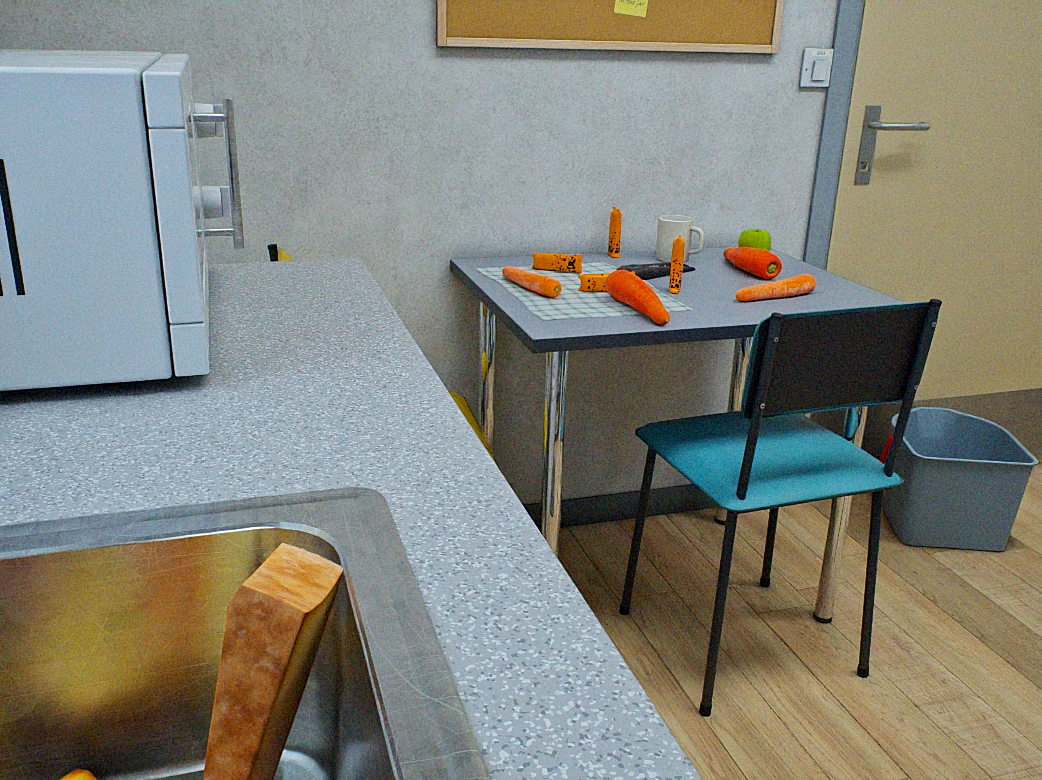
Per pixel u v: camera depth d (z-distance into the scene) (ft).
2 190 2.403
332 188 6.554
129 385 2.759
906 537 7.930
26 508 2.053
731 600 7.117
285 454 2.344
